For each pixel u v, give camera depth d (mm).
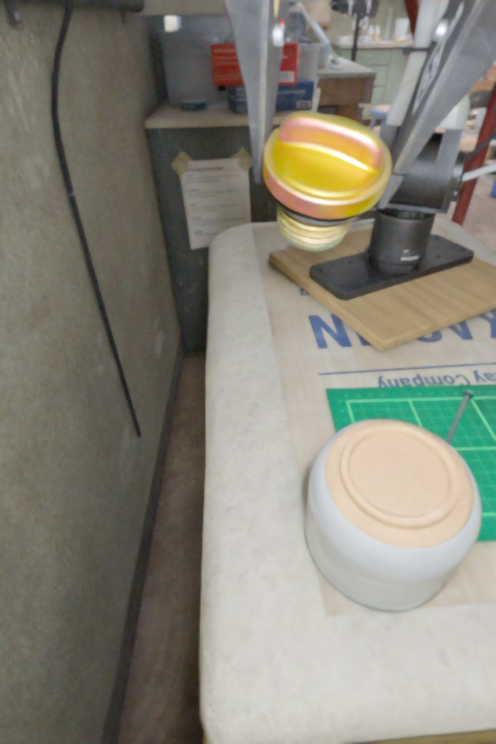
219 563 251
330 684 190
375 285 425
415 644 200
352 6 4284
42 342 549
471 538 174
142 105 1130
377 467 192
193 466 1280
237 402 341
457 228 601
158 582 1016
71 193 636
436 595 215
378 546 170
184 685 857
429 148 352
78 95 691
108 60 852
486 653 198
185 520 1142
